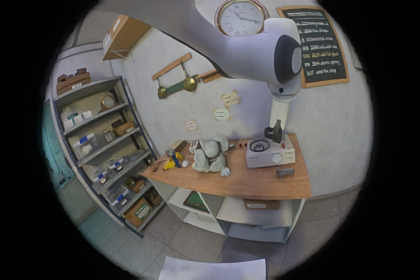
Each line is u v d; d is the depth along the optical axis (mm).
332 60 402
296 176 415
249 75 204
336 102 495
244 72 205
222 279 170
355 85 353
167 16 79
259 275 147
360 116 389
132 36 832
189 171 747
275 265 419
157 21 86
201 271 217
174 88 982
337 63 388
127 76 1245
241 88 775
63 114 736
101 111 1021
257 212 669
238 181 536
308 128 663
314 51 449
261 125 820
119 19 599
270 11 459
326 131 599
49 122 1062
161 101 1149
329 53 394
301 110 647
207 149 592
